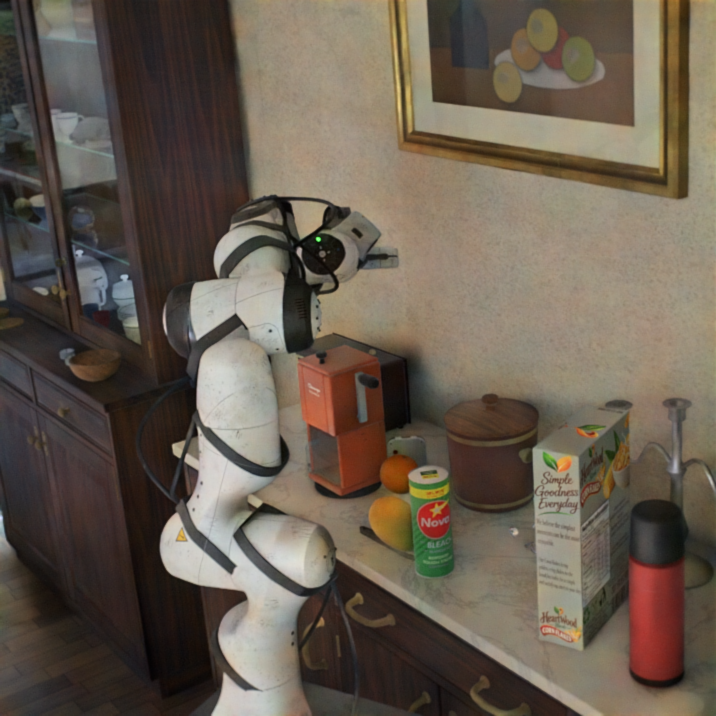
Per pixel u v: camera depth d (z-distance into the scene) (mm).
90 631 3743
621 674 1841
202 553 1753
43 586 4021
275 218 2100
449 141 2462
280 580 1719
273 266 1814
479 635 1966
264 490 2516
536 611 2018
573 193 2248
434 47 2442
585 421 1908
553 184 2285
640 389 2237
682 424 2175
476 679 2029
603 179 2136
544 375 2444
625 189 2104
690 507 2211
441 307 2663
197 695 3394
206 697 3383
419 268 2692
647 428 2248
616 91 2086
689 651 1882
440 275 2637
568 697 1811
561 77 2182
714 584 2053
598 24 2080
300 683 1856
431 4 2416
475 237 2509
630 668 1827
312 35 2796
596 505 1874
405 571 2170
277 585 1727
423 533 2114
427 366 2762
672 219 2074
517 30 2241
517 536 2239
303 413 2469
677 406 1986
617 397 2291
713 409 2108
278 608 1750
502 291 2483
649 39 1998
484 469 2308
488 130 2373
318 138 2884
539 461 1834
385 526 2196
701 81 1953
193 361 1735
